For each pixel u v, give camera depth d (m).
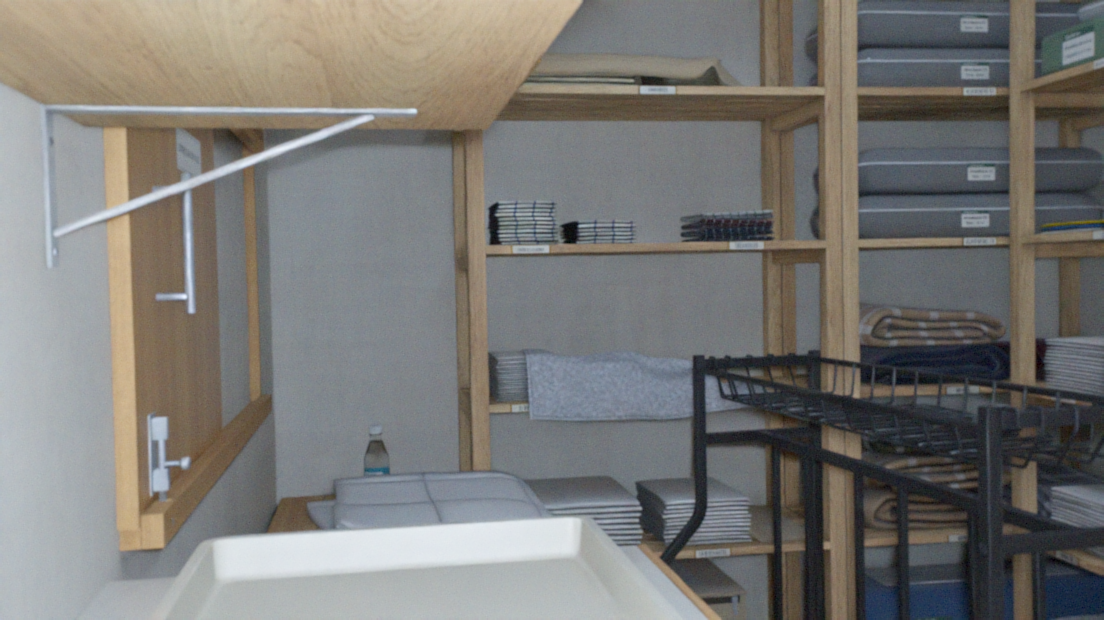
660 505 2.672
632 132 2.992
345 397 2.878
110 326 1.125
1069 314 3.177
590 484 2.794
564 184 2.963
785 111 2.876
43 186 0.913
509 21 0.640
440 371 2.920
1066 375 2.545
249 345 2.319
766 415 3.052
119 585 1.067
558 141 2.957
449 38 0.682
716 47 3.026
